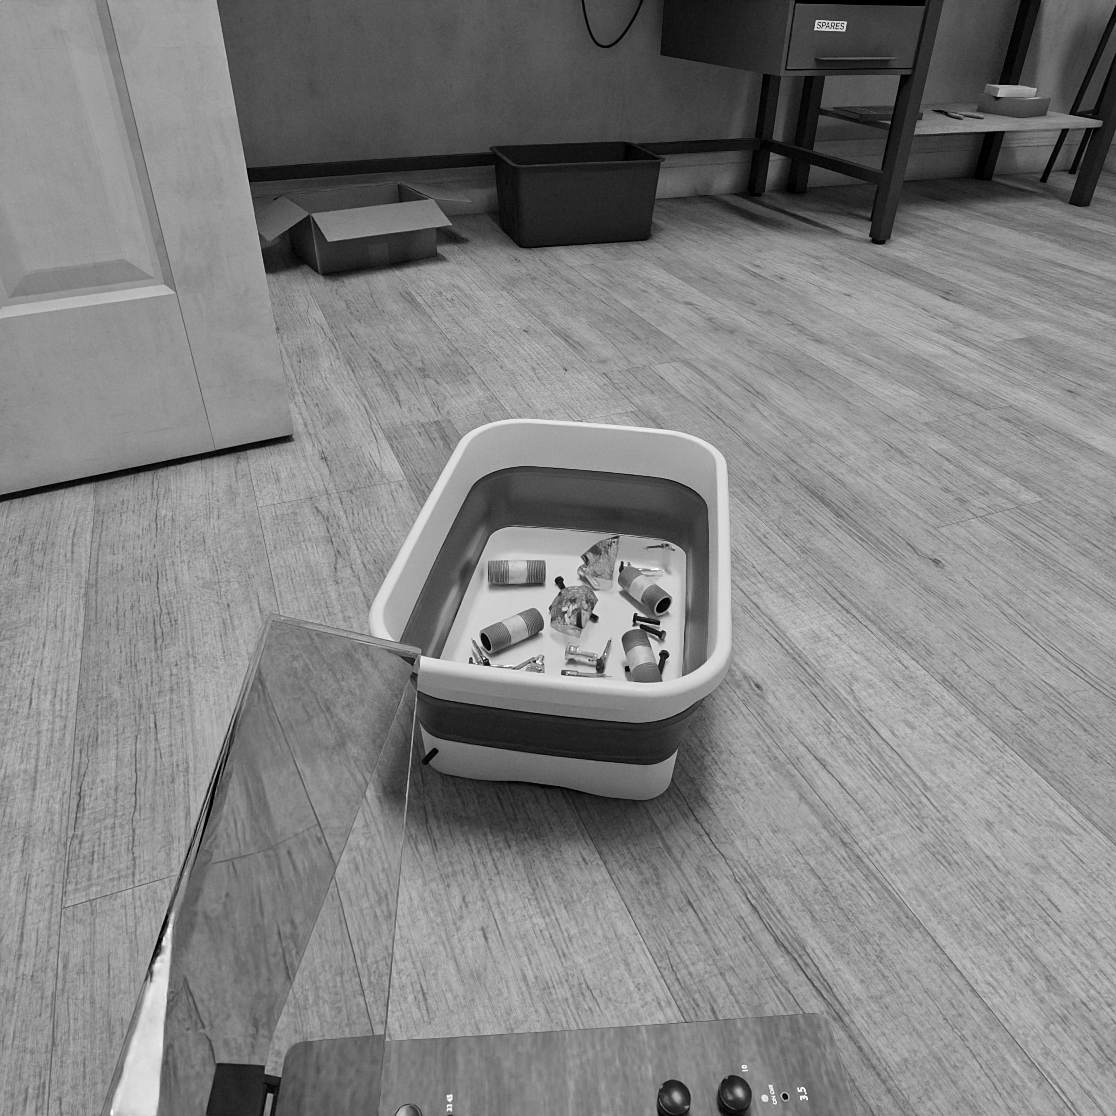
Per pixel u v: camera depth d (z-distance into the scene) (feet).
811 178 9.010
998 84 9.137
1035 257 6.947
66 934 1.981
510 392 4.553
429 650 2.455
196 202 3.316
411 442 4.065
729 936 2.006
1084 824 2.276
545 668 2.701
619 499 3.075
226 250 3.462
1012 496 3.719
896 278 6.371
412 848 2.198
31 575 3.152
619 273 6.356
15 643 2.834
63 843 2.189
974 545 3.394
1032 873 2.150
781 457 3.986
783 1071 1.586
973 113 8.021
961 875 2.145
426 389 4.573
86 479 3.745
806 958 1.961
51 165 3.034
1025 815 2.301
